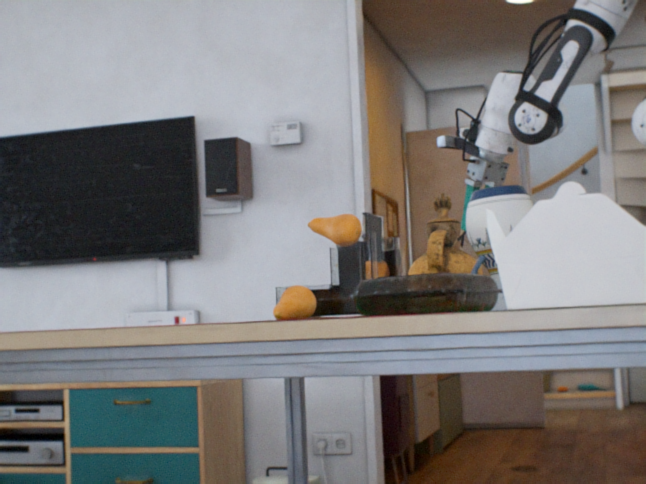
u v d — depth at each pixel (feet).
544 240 4.399
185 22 13.377
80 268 13.544
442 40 22.748
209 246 13.049
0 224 13.666
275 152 12.891
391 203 21.891
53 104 13.843
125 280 13.345
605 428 22.062
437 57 24.221
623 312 3.843
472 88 27.356
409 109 25.101
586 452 18.435
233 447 12.280
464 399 23.097
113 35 13.663
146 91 13.462
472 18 21.151
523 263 4.440
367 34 20.826
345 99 12.684
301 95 12.850
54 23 13.935
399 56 23.987
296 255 12.714
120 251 13.133
